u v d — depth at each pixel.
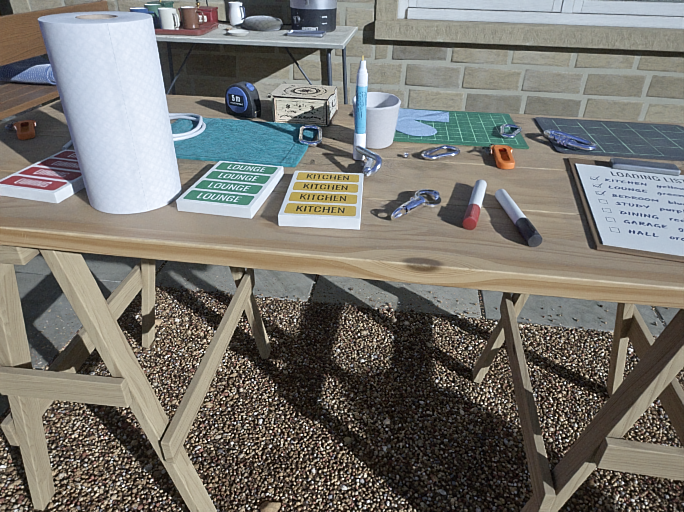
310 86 1.037
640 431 1.281
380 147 0.868
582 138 0.905
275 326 1.611
